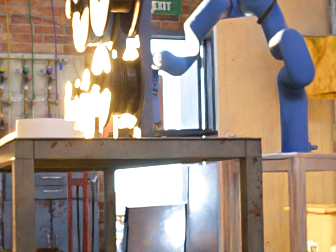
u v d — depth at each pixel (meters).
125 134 2.494
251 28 4.842
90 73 2.187
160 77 2.849
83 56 6.370
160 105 2.841
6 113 6.147
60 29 6.374
